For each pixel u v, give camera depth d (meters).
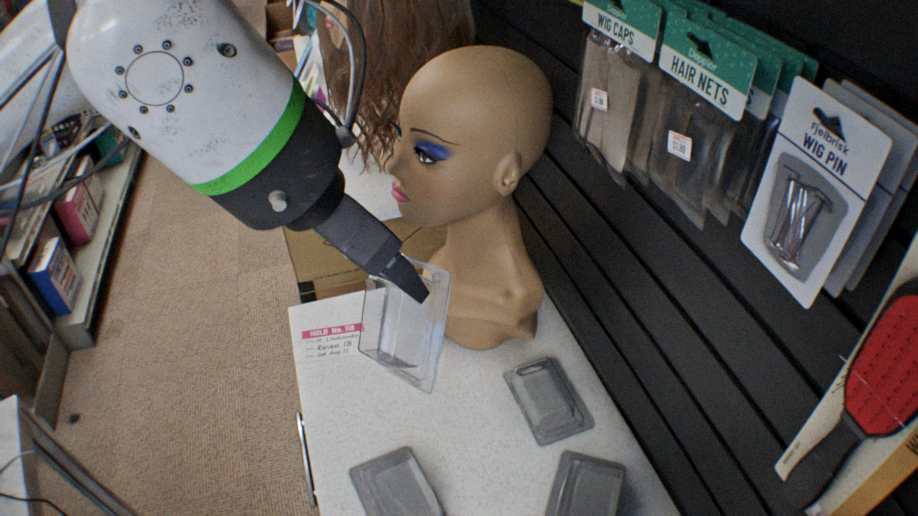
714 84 0.311
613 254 0.650
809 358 0.365
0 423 0.681
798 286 0.290
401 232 1.231
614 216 0.629
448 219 0.607
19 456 0.641
